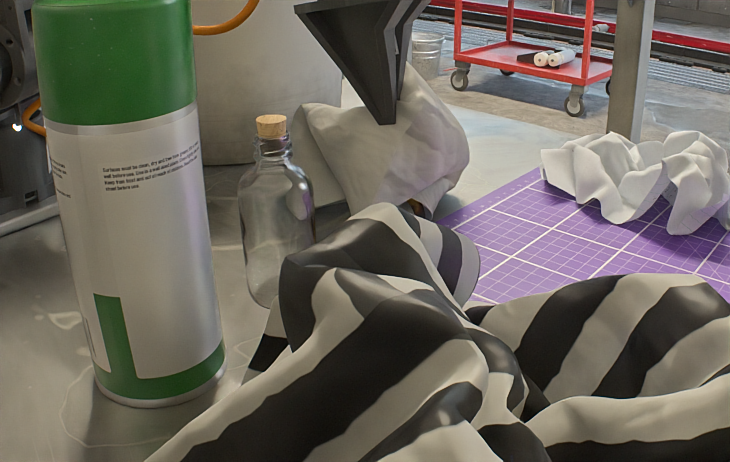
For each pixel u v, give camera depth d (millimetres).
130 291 267
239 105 545
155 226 265
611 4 7880
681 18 7450
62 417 273
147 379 282
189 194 277
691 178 448
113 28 233
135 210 258
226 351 327
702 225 485
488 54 4311
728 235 471
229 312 365
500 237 458
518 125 691
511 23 4563
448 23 6435
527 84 4475
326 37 388
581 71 3721
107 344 276
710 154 497
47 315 344
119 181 252
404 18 403
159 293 273
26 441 256
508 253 438
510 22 4553
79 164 247
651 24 2908
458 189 538
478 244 448
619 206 498
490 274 413
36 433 261
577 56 4365
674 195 488
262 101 552
